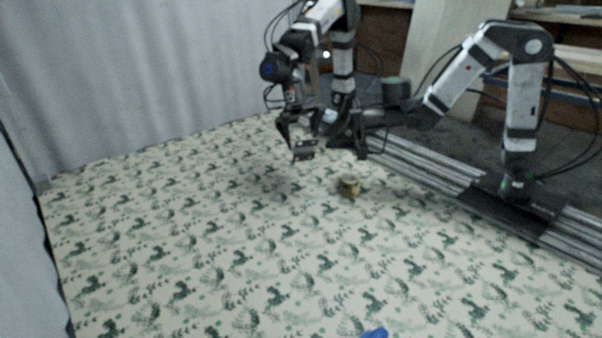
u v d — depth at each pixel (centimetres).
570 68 63.2
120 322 60.0
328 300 63.7
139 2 100.0
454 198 88.8
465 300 63.5
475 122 321.3
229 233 79.8
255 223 82.8
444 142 285.7
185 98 120.8
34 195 126.4
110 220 84.1
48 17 88.1
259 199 91.3
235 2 119.2
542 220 77.2
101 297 64.6
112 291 65.7
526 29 63.4
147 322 60.0
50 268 66.5
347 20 94.3
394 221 83.1
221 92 129.3
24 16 85.4
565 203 83.0
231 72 128.3
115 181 99.4
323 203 89.6
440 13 321.4
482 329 58.4
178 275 69.0
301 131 128.4
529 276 68.2
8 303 34.7
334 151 114.4
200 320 60.3
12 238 49.3
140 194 93.6
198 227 81.7
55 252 74.8
